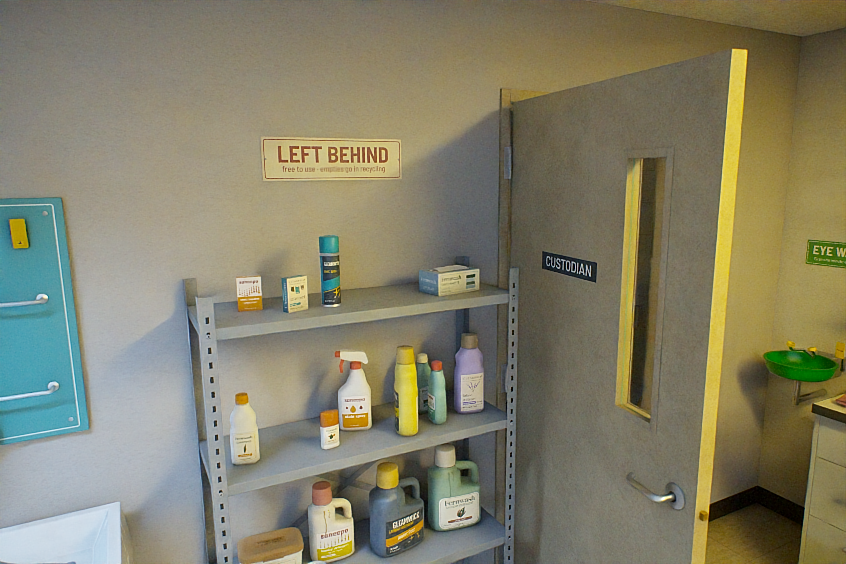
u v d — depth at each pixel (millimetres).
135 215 1619
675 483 1486
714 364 1372
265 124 1742
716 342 1363
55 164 1516
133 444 1709
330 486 1844
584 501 1870
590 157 1714
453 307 1756
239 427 1602
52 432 1591
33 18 1448
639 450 1606
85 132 1535
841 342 2801
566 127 1815
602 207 1679
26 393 1549
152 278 1664
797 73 2858
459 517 2016
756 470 3225
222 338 1456
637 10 2333
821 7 2336
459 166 2068
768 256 2977
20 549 1533
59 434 1600
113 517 1596
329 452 1700
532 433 2151
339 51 1810
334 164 1853
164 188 1643
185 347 1734
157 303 1680
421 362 1940
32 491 1607
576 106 1760
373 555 1897
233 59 1674
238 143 1715
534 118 1984
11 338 1514
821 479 2358
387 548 1868
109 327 1632
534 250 2045
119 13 1529
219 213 1720
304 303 1639
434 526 2013
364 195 1920
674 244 1431
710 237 1328
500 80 2091
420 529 1940
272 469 1604
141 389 1696
